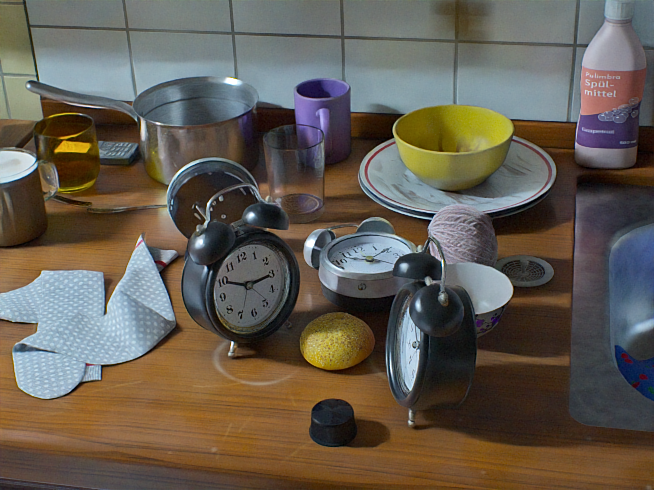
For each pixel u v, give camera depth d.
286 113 1.577
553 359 1.112
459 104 1.526
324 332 1.106
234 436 1.028
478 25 1.466
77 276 1.256
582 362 1.132
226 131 1.431
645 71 1.403
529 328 1.160
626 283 1.386
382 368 1.110
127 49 1.584
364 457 0.997
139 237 1.316
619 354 1.325
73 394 1.091
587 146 1.453
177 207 1.276
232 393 1.083
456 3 1.457
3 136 1.622
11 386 1.105
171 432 1.036
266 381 1.098
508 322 1.171
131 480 1.030
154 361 1.133
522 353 1.123
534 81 1.489
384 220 1.271
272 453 1.006
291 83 1.560
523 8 1.443
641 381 1.268
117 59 1.595
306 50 1.531
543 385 1.077
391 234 1.251
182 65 1.580
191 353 1.143
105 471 1.031
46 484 1.113
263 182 1.467
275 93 1.573
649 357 1.403
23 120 1.670
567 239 1.313
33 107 1.663
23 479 1.058
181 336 1.170
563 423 1.028
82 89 1.630
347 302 1.189
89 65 1.609
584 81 1.416
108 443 1.027
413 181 1.425
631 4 1.364
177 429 1.040
